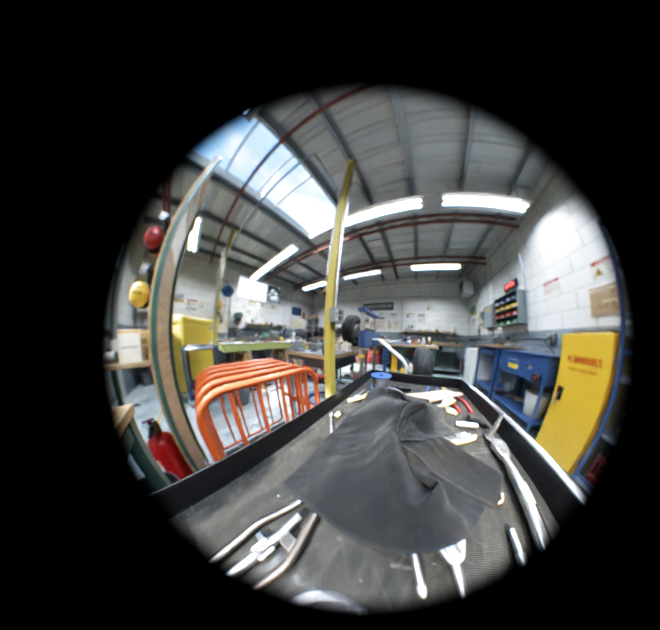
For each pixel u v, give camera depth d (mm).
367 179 887
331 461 134
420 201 929
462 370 2848
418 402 212
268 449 124
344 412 273
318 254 2582
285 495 77
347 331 1413
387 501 80
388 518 64
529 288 927
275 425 960
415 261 2657
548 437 363
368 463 136
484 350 1646
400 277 3780
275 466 110
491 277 1753
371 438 185
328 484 97
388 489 91
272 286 3447
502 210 642
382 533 51
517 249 951
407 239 2031
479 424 189
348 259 2909
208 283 1629
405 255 2611
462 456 122
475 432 178
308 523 51
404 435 167
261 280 2986
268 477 91
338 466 125
